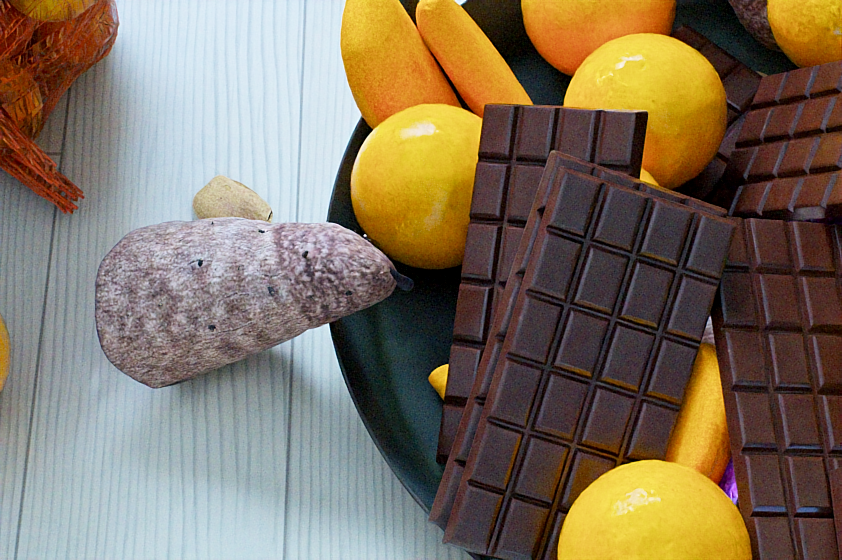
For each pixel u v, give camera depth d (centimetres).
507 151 86.7
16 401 89.7
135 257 86.8
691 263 81.6
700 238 81.6
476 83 93.8
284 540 86.2
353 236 84.7
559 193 80.8
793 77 92.4
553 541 81.4
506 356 81.1
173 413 89.5
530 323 80.9
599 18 94.1
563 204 80.8
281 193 95.9
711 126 90.5
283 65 100.1
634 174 83.8
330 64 100.1
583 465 81.4
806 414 81.1
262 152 97.2
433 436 88.6
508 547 81.2
